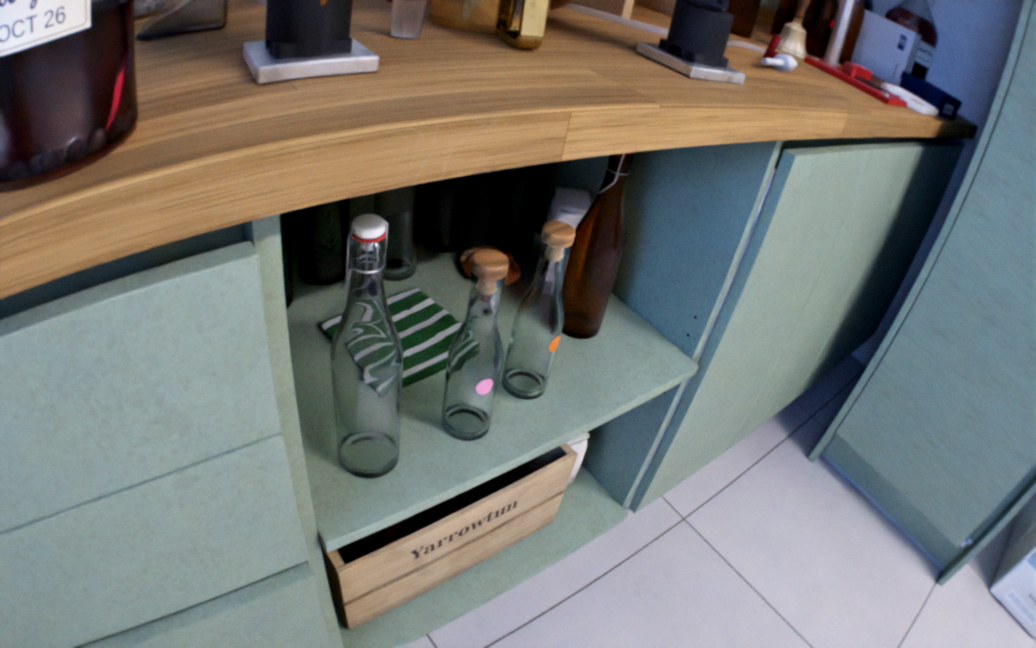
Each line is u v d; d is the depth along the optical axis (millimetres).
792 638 1032
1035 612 985
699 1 482
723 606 1085
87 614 378
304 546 515
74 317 259
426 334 794
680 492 1306
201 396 348
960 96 1264
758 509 1293
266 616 549
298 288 835
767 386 1156
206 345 330
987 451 1000
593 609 1055
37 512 299
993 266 914
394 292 863
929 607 1093
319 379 708
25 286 213
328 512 571
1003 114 796
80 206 215
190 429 357
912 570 1180
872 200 942
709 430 1066
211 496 403
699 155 740
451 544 827
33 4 157
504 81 392
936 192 1316
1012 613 1051
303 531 536
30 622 335
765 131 531
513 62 441
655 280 871
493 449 673
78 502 321
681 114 439
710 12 495
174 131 268
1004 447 961
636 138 426
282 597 545
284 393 422
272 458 423
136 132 265
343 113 306
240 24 480
